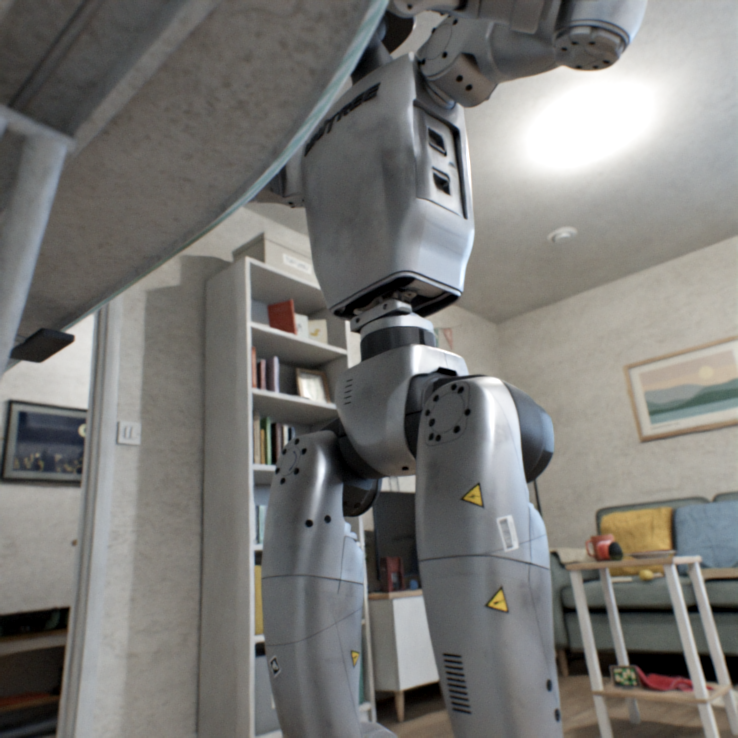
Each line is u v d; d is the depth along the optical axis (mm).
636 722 2293
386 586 2773
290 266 2891
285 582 633
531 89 2587
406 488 3578
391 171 674
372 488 726
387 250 661
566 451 4415
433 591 495
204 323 2810
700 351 3947
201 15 334
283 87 420
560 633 3340
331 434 719
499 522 484
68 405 3971
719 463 3777
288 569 635
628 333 4278
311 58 400
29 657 3476
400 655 2563
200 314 2807
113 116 435
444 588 487
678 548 3440
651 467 4022
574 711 2528
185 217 553
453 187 705
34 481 3692
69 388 4004
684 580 3096
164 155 475
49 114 430
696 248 4056
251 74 408
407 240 656
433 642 492
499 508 488
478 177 3117
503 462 505
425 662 2664
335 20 376
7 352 434
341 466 690
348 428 663
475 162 3002
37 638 3163
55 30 371
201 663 2352
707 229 3834
